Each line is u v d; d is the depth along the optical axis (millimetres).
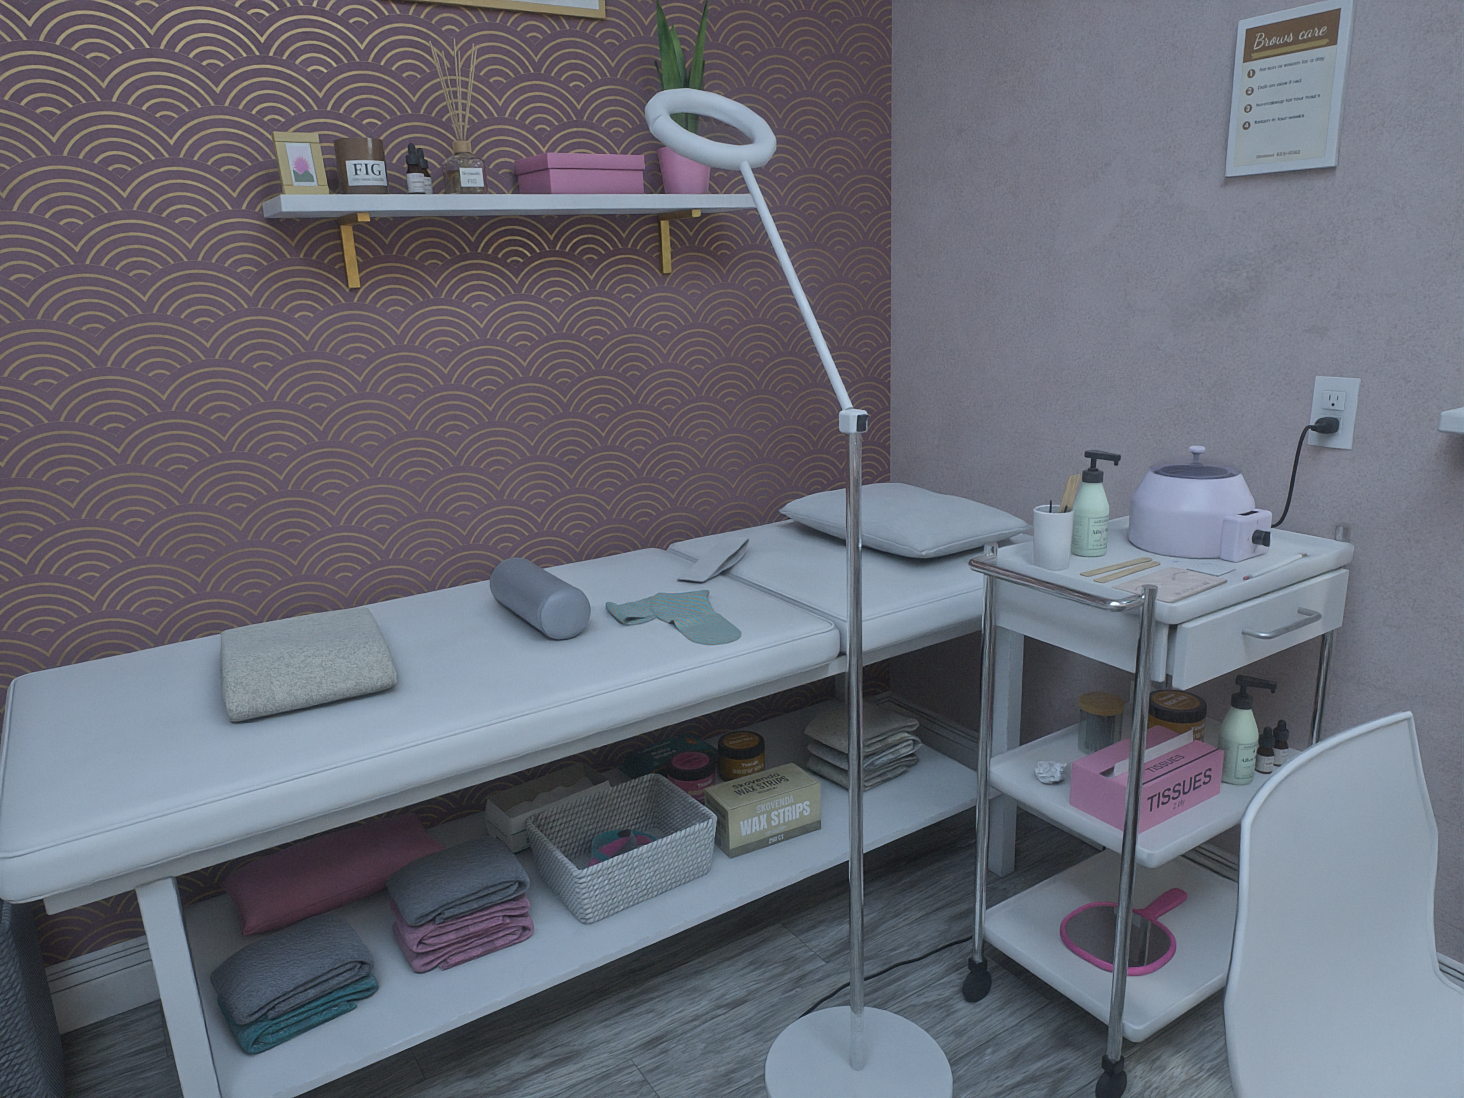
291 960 1523
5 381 1576
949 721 2580
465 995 1547
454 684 1496
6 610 1640
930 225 2332
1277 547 1629
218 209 1681
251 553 1821
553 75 1931
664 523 2274
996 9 2070
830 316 2401
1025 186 2089
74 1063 1743
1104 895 1866
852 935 1557
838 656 1770
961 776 2134
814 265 2345
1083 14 1906
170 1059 1743
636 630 1679
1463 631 1554
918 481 2524
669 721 1603
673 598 1782
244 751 1307
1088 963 1690
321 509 1870
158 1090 1677
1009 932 1775
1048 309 2097
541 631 1653
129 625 1740
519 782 2215
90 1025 1832
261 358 1763
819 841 1917
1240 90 1673
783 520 2454
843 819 1989
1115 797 1524
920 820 1974
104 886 1208
